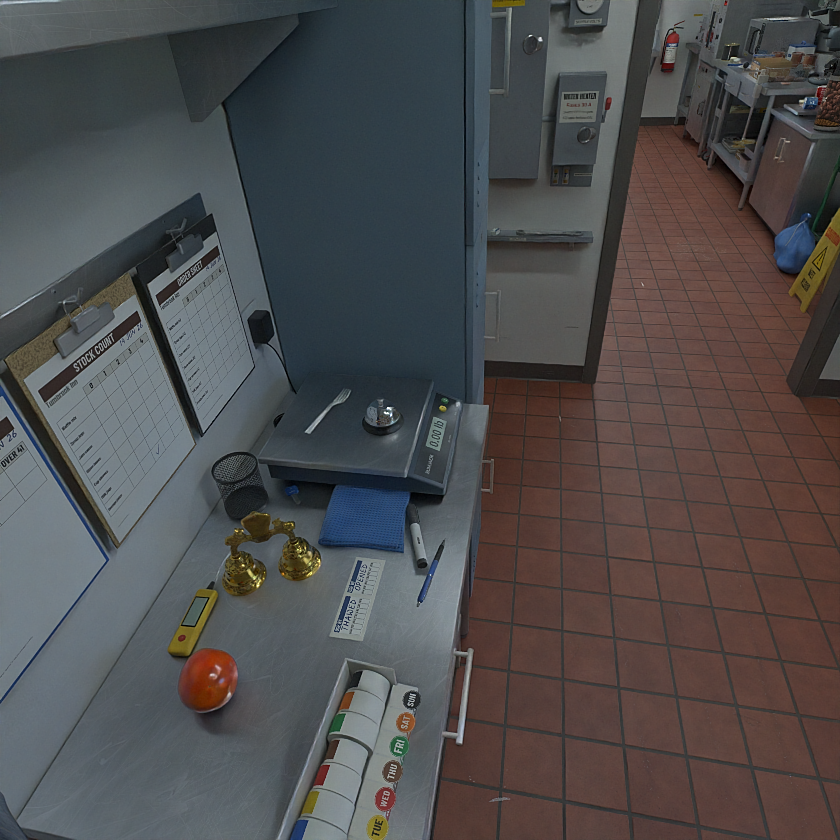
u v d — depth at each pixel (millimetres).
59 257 689
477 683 1680
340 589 916
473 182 1015
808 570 1931
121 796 694
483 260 1295
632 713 1590
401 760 693
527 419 2661
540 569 1989
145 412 831
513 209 2414
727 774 1459
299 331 1282
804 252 3589
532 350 2819
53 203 675
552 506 2221
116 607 836
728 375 2860
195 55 863
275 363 1307
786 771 1458
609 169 2250
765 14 5344
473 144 976
